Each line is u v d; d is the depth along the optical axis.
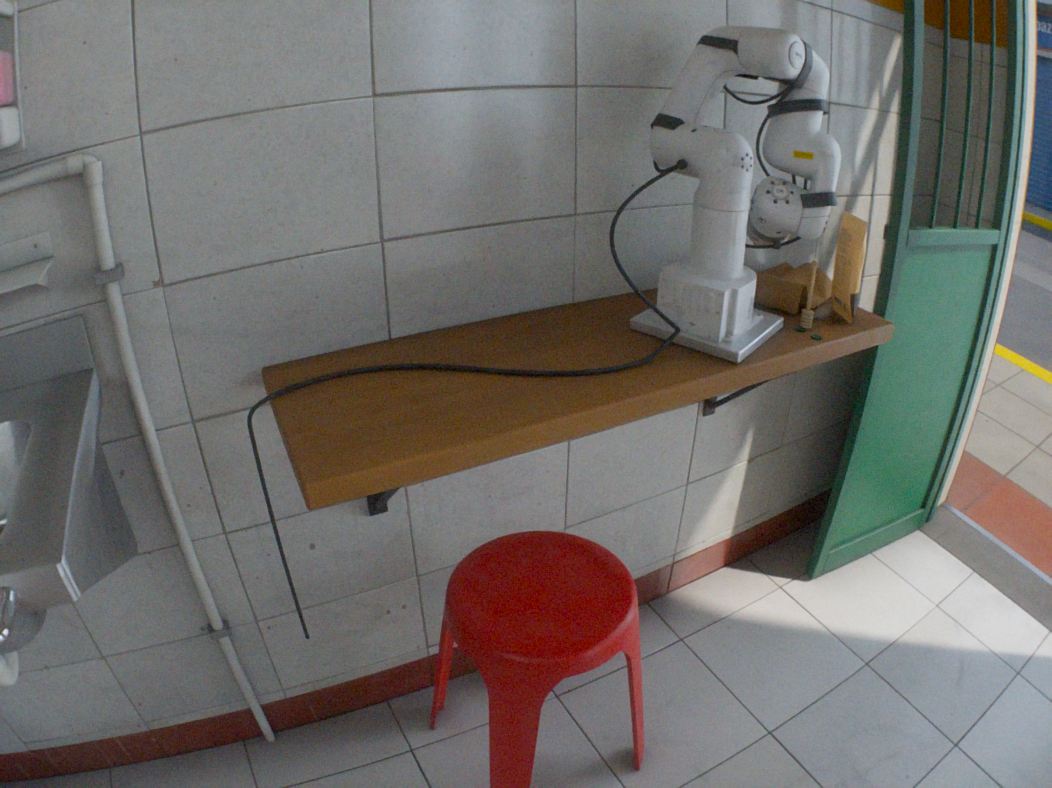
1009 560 1.537
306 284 0.883
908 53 0.971
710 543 1.578
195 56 0.680
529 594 1.004
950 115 1.309
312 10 0.718
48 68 0.593
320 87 0.772
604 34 0.901
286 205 0.823
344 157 0.829
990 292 1.340
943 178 1.395
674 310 0.931
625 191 1.041
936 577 1.531
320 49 0.748
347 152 0.827
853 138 1.223
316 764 1.161
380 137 0.838
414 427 0.754
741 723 1.225
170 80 0.680
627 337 0.961
